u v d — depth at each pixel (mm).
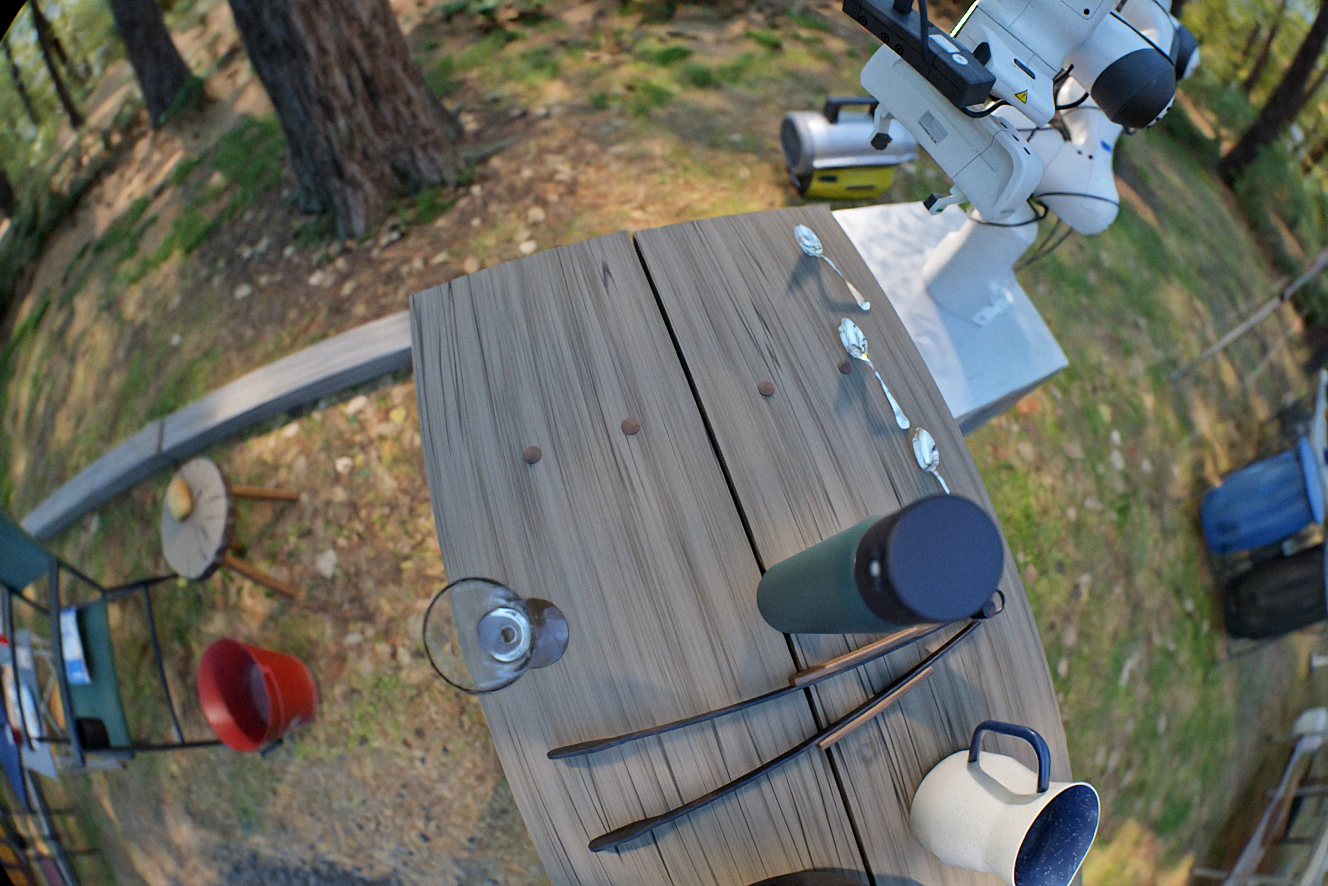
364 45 946
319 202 1457
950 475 466
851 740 370
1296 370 2202
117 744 463
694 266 529
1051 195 496
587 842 324
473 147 1606
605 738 356
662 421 461
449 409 449
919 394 496
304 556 1088
